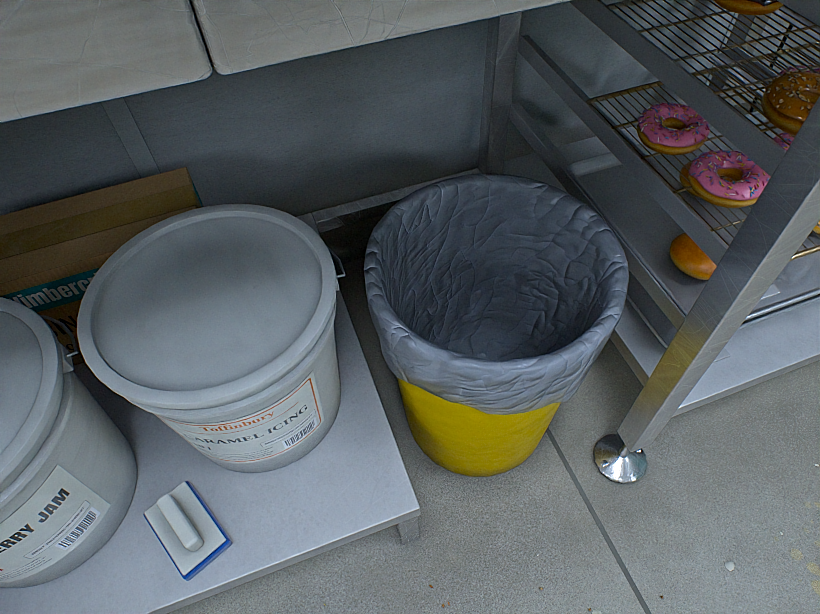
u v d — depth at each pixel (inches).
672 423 39.95
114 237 30.40
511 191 31.48
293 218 27.31
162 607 26.62
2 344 23.40
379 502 29.30
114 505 27.89
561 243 31.79
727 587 33.55
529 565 34.56
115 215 31.37
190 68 6.26
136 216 31.27
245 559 27.78
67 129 34.43
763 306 29.90
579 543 35.26
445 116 43.72
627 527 35.76
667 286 30.88
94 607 26.66
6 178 35.37
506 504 36.82
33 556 24.49
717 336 24.89
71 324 32.30
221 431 24.81
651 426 32.16
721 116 22.53
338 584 34.19
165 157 38.07
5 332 23.77
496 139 41.80
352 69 38.06
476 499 37.07
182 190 32.49
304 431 28.53
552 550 35.05
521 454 36.05
